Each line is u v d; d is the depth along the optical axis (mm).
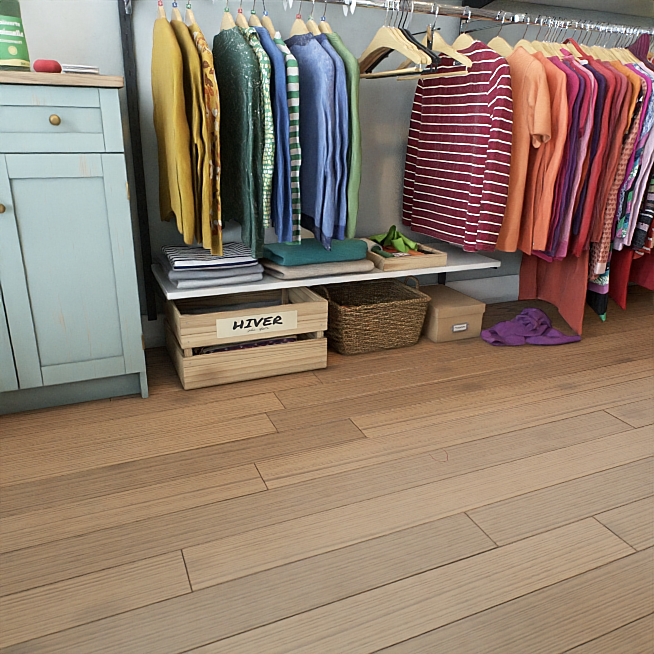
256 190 1504
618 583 1025
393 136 2150
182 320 1631
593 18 2338
